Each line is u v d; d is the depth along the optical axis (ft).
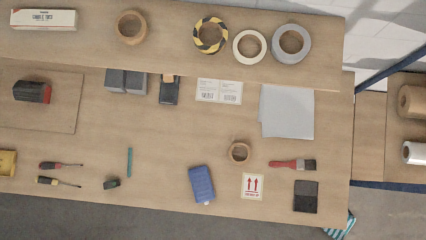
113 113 6.237
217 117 6.222
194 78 6.318
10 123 6.178
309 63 4.255
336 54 4.269
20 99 5.909
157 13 4.346
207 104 6.254
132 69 4.264
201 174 5.975
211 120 6.215
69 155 6.139
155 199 6.034
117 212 8.820
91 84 6.308
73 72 6.339
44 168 6.016
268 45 4.287
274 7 4.282
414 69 5.902
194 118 6.221
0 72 6.343
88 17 4.341
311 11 4.282
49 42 4.299
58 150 6.151
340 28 4.314
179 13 4.345
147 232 8.753
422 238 8.716
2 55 4.279
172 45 4.290
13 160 6.050
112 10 4.352
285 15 4.338
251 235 8.736
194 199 6.033
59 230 8.764
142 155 6.136
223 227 8.764
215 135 6.180
